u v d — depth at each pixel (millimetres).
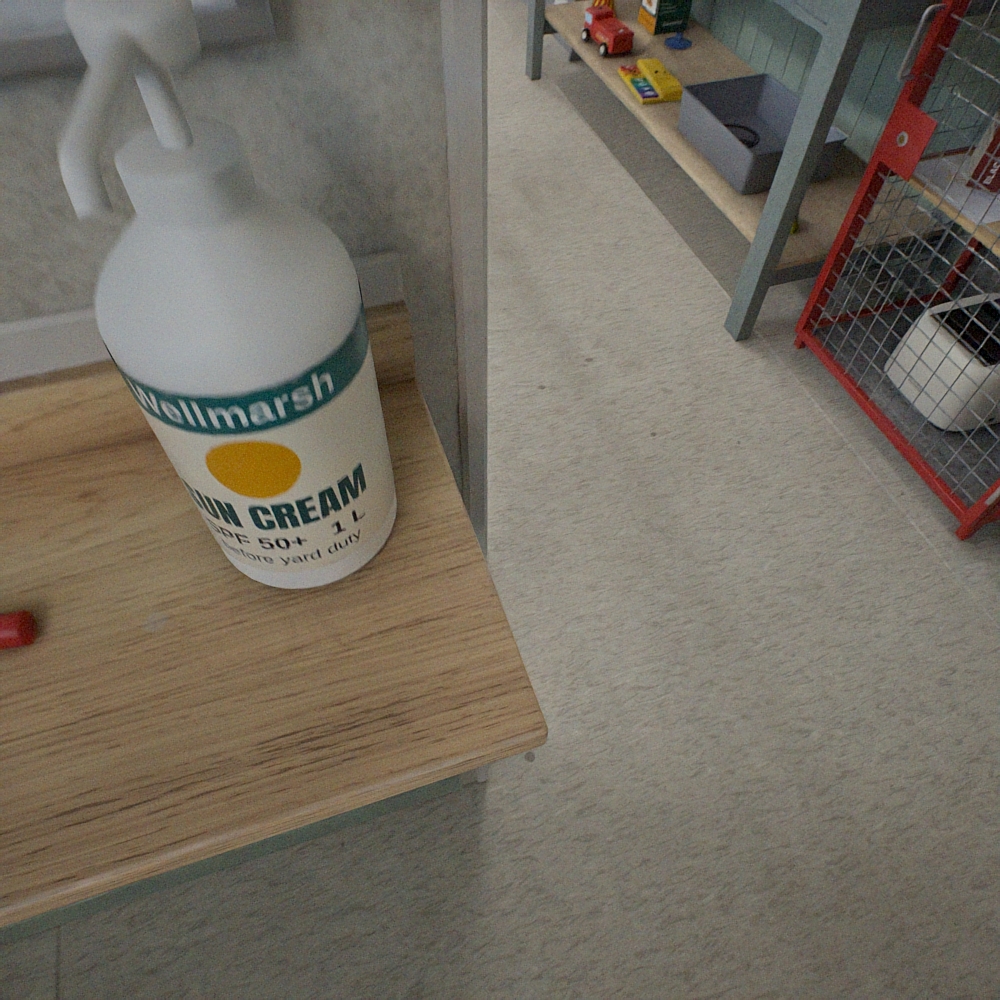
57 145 292
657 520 1613
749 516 1621
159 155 207
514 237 2255
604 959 1117
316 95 308
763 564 1546
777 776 1283
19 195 302
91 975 1100
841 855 1207
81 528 366
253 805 288
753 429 1778
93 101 155
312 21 286
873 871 1192
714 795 1263
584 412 1809
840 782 1277
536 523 1606
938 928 1144
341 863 1195
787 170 1602
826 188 1993
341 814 1157
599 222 2306
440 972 1105
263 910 1153
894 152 1469
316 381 247
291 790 291
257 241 225
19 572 351
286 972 1104
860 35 1360
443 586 348
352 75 306
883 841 1220
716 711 1353
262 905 1158
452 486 384
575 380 1877
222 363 226
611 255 2202
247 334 224
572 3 2762
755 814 1244
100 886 277
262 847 1156
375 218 362
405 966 1110
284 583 336
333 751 300
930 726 1338
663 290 2102
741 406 1825
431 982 1098
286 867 1191
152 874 286
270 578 334
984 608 1486
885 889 1177
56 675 320
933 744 1318
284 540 305
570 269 2159
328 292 239
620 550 1565
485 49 311
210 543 362
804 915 1154
